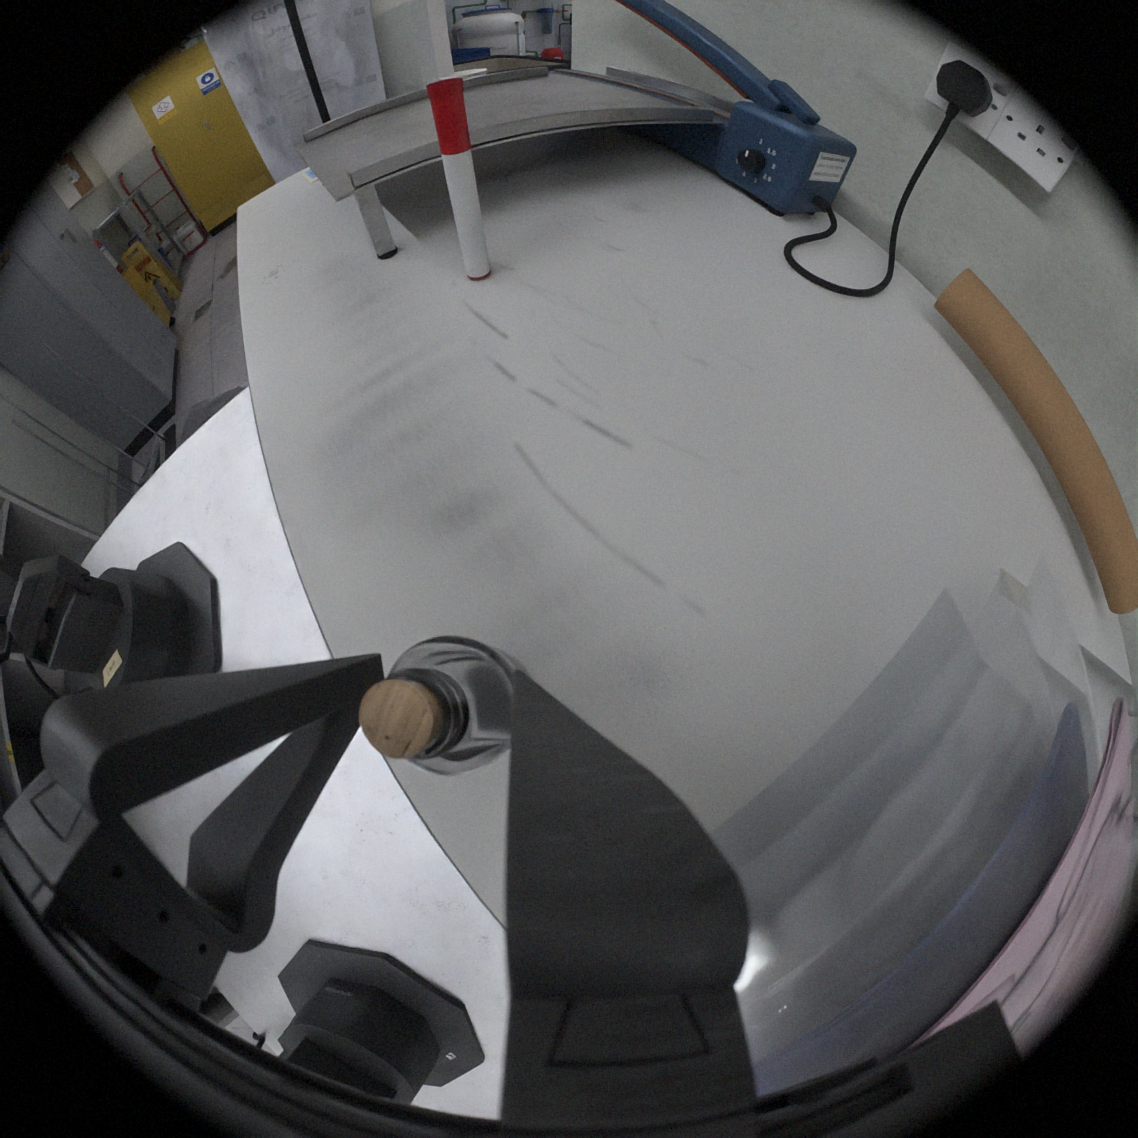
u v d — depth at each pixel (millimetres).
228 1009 278
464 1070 188
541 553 183
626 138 319
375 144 199
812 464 198
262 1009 190
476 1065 191
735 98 267
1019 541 193
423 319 221
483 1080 190
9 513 299
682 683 170
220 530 324
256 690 55
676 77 287
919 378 223
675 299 228
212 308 1448
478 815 155
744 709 167
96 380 781
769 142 204
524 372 209
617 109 189
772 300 233
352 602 176
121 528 325
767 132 196
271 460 196
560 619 176
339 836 261
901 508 194
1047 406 159
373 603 177
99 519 908
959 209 176
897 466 201
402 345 215
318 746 70
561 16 1370
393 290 230
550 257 238
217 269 1577
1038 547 192
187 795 256
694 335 219
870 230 290
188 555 308
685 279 234
